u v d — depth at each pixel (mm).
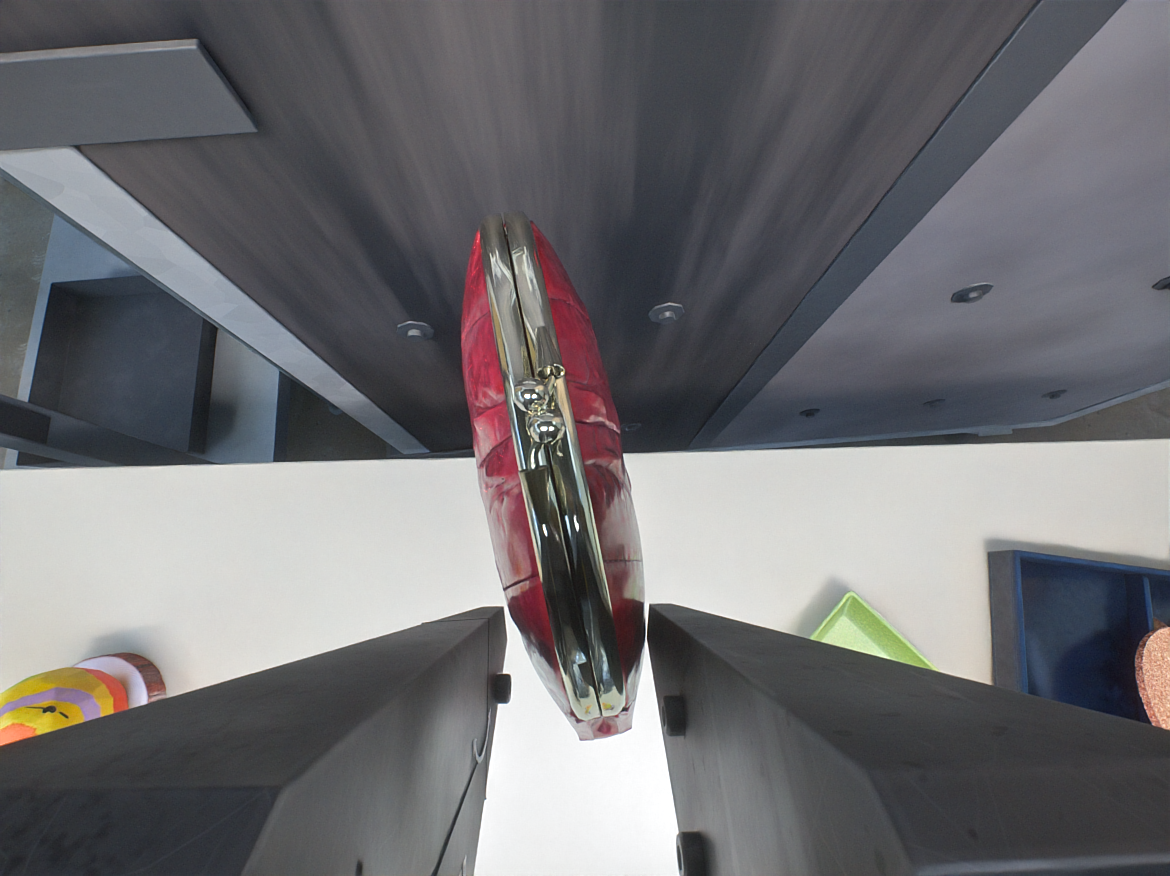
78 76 202
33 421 502
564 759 316
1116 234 386
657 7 204
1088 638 328
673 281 401
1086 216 361
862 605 322
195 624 332
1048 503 358
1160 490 362
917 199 325
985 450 367
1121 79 253
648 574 343
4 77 199
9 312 1204
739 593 341
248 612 334
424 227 317
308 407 1155
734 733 54
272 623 333
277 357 461
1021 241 385
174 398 943
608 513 88
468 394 104
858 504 357
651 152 275
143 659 324
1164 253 418
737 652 62
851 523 353
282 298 378
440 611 336
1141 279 459
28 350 967
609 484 91
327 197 287
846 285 422
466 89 231
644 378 595
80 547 343
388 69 219
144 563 341
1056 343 595
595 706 88
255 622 333
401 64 218
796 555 348
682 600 340
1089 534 353
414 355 487
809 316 471
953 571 346
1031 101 258
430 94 232
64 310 965
